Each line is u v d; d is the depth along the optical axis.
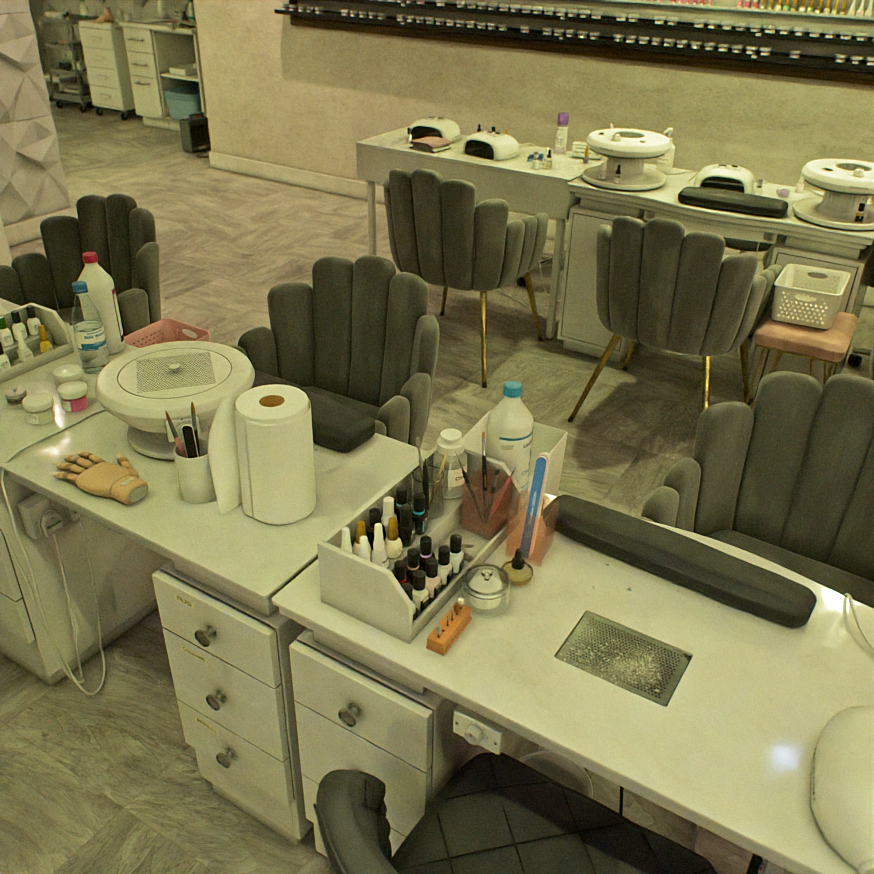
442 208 3.288
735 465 1.982
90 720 2.105
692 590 1.419
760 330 2.989
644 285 2.928
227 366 1.754
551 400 3.535
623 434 3.315
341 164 5.893
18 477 1.686
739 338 3.004
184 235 5.199
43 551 2.015
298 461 1.494
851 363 3.872
